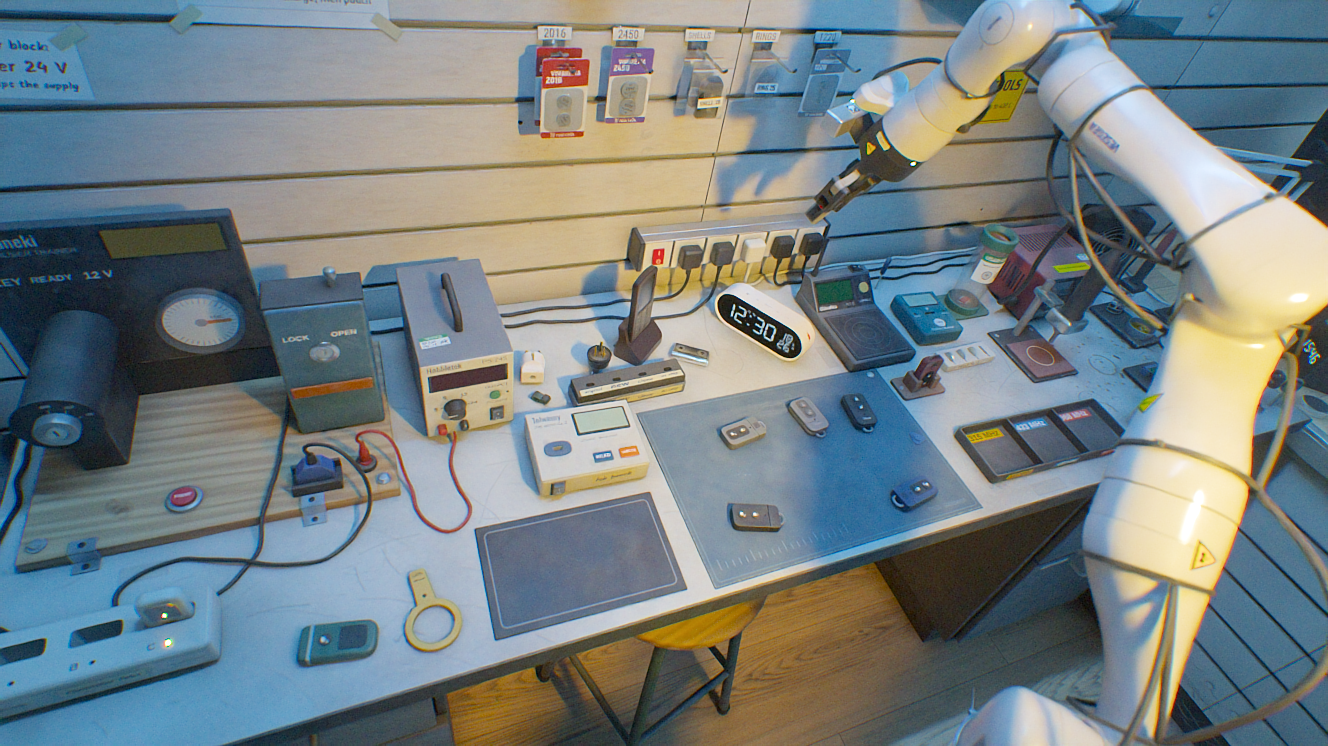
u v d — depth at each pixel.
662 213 1.204
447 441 0.994
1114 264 1.162
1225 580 1.602
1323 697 1.456
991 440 1.159
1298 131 1.747
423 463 0.962
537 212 1.112
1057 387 1.288
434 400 0.936
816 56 1.062
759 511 0.973
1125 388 1.316
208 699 0.721
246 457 0.905
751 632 1.763
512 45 0.919
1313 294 0.518
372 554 0.859
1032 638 1.873
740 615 1.111
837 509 1.014
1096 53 0.640
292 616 0.793
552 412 1.009
